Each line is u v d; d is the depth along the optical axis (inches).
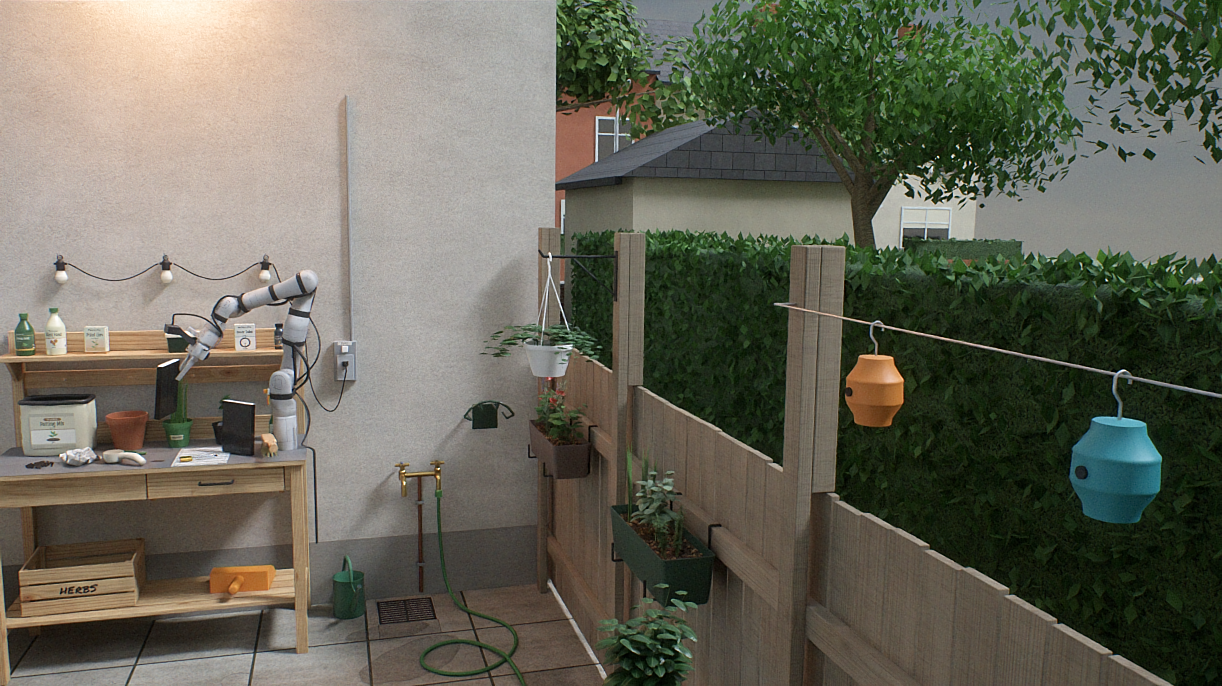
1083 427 139.37
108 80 152.00
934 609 64.46
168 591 154.95
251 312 162.75
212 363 162.00
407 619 166.55
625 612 134.79
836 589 77.24
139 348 157.01
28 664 147.36
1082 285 148.79
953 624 62.54
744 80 397.23
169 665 148.03
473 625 164.58
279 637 158.59
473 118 169.23
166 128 155.32
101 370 155.78
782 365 230.51
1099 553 136.04
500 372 176.57
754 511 92.15
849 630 74.63
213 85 156.50
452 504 177.18
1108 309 132.70
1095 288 135.15
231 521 166.22
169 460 146.52
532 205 174.26
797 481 77.57
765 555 89.91
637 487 128.01
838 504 76.65
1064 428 141.83
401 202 167.54
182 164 156.70
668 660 71.74
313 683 143.23
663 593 95.36
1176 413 123.69
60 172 151.72
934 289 173.45
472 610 169.36
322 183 163.36
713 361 271.15
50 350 149.31
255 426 163.27
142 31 152.48
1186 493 120.34
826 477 78.26
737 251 254.04
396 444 172.76
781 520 80.41
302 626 152.27
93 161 152.88
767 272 237.87
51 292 153.56
